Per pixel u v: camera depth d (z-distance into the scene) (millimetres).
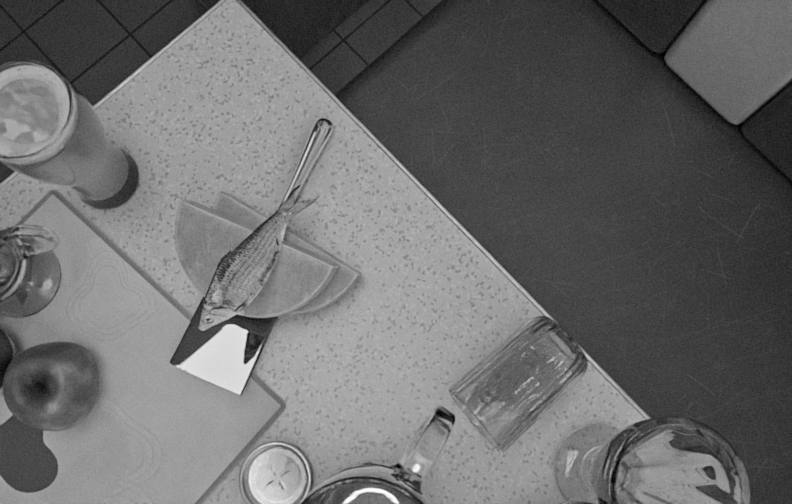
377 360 664
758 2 829
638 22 1000
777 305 973
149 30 1545
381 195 693
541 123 1021
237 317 663
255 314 616
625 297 975
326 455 648
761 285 978
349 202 692
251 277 583
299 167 682
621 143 1016
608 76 1034
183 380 658
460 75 1034
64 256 679
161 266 680
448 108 1025
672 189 1003
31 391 604
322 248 683
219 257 618
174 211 690
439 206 691
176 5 1556
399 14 1553
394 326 669
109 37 1542
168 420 652
